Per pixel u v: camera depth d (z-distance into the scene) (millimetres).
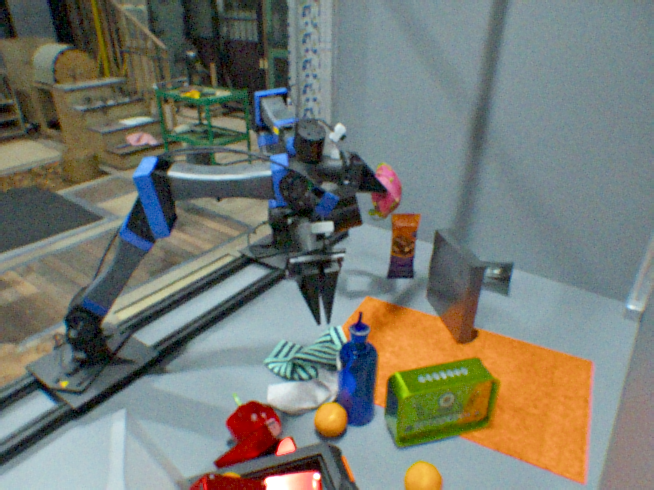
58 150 5453
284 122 1138
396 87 1370
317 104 3074
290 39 2691
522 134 1217
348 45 1406
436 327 1132
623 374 1000
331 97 1472
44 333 2567
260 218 3852
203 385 971
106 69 8329
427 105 1336
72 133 5193
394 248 1272
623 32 1012
